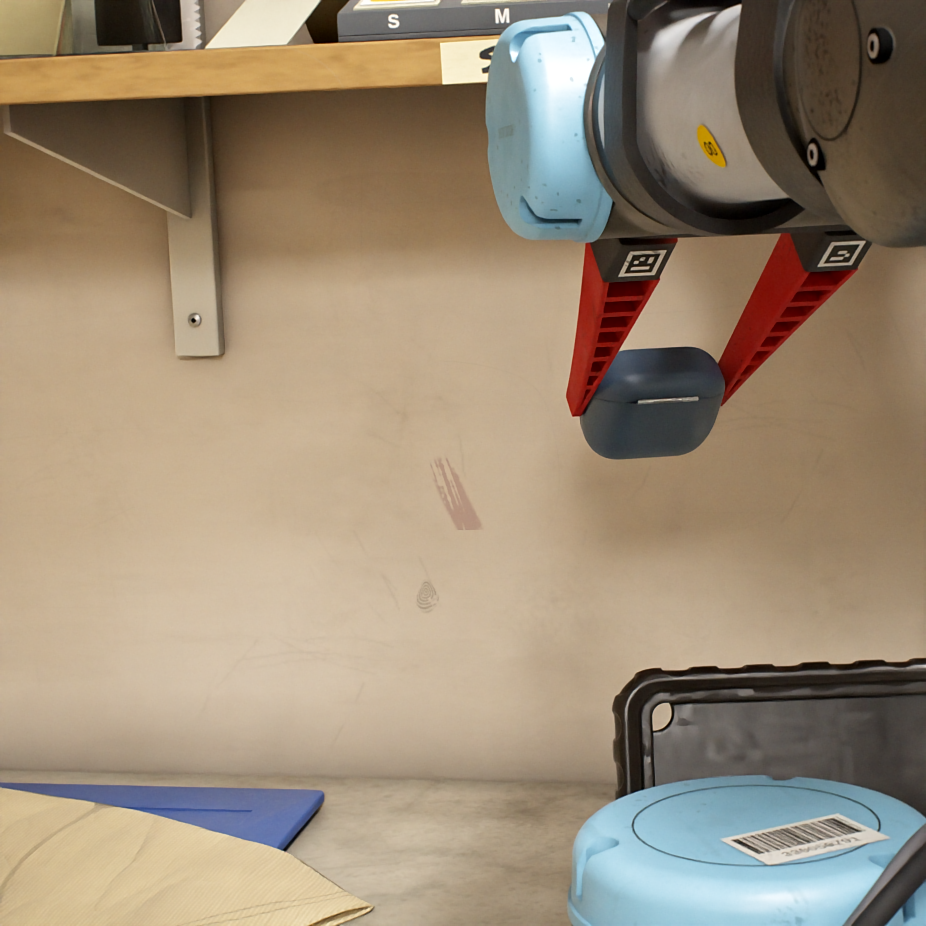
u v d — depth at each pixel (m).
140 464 1.288
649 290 0.853
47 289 1.282
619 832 0.541
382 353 1.247
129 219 1.265
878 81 0.420
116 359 1.280
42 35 1.112
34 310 1.286
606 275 0.838
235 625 1.293
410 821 1.205
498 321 1.231
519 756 1.271
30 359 1.291
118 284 1.273
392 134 1.225
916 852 0.510
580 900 0.534
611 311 0.862
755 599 1.227
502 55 0.641
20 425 1.299
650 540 1.234
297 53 0.939
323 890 1.090
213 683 1.302
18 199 1.276
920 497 1.199
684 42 0.572
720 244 1.198
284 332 1.257
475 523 1.253
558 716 1.262
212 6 1.234
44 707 1.327
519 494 1.245
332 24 1.108
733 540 1.224
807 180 0.483
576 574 1.246
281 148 1.239
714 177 0.566
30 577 1.314
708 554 1.228
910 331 1.186
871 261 1.184
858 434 1.200
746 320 0.917
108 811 1.200
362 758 1.291
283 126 1.237
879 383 1.193
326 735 1.293
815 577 1.218
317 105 1.231
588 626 1.249
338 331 1.250
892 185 0.427
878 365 1.192
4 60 0.967
